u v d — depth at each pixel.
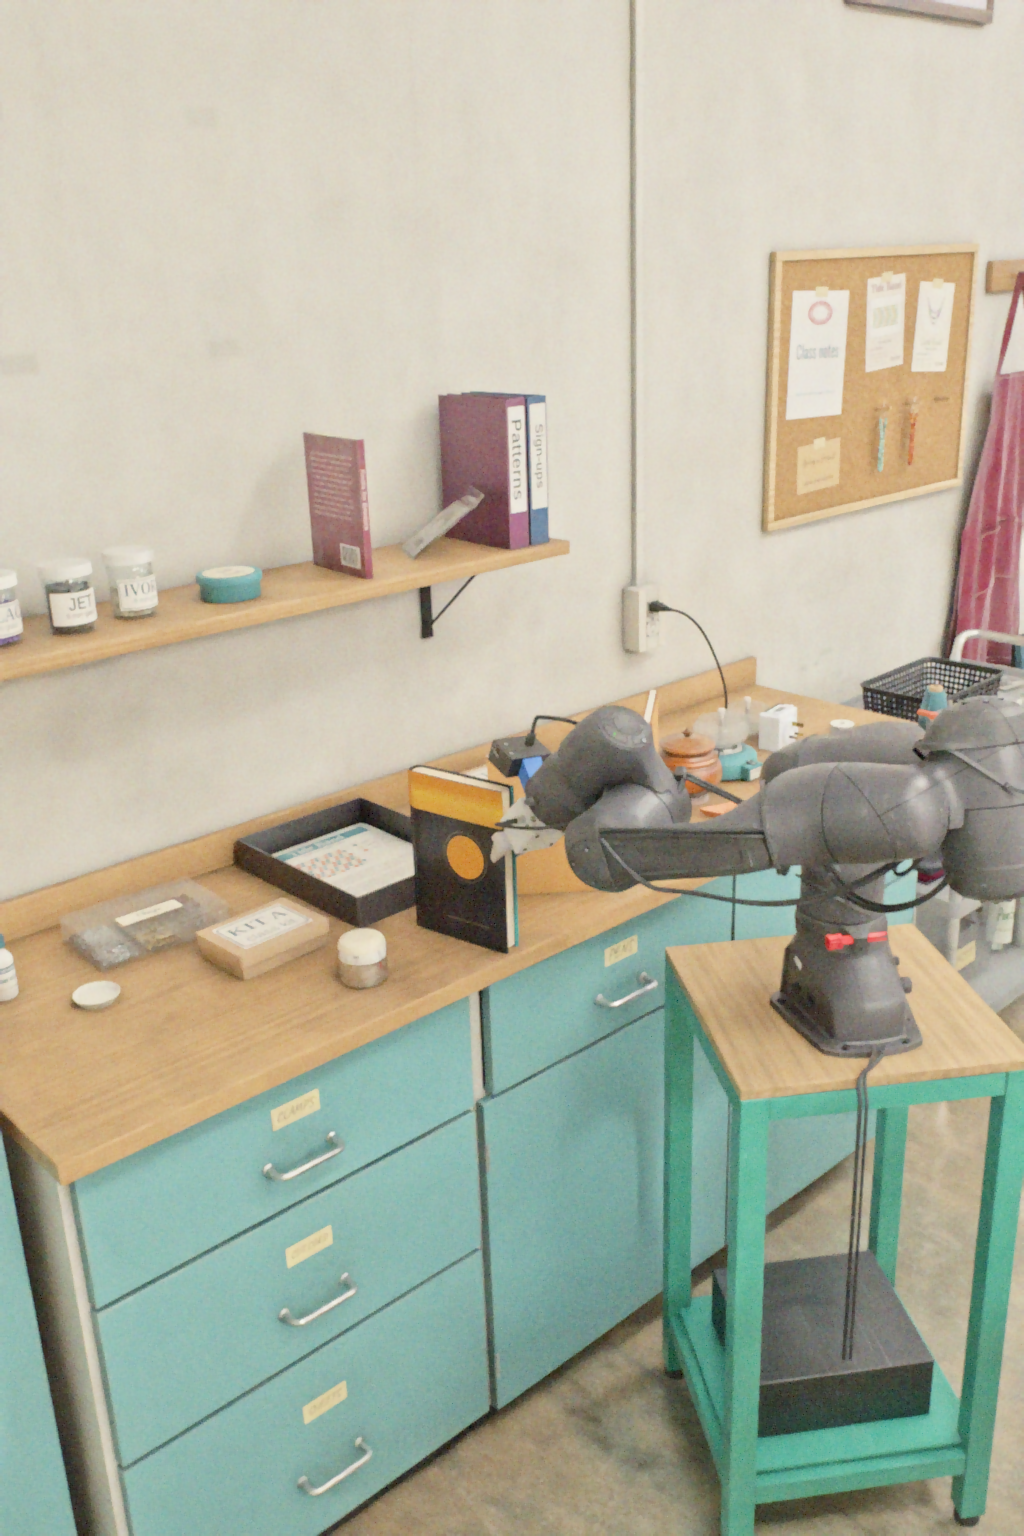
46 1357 1.757
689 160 2.526
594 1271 2.243
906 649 3.417
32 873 1.985
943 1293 2.494
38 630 1.811
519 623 2.514
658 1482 2.133
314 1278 1.822
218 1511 1.805
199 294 1.948
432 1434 2.064
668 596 2.772
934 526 3.371
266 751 2.208
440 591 2.371
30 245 1.777
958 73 3.007
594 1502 2.103
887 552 3.260
